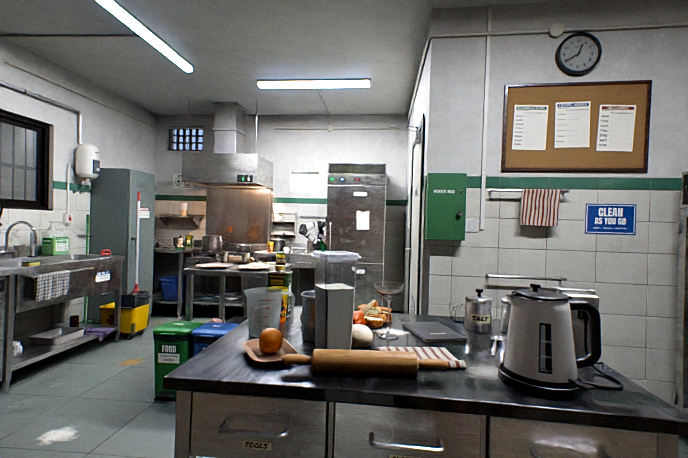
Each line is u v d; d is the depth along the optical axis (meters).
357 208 4.515
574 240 2.554
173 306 5.514
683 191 2.340
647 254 2.506
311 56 3.452
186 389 0.911
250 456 0.907
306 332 1.216
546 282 2.575
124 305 3.949
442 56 2.653
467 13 2.633
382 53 3.354
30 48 3.533
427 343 1.233
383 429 0.871
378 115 5.188
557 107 2.557
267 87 4.085
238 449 0.910
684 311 2.316
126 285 4.278
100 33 3.182
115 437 2.214
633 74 2.519
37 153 3.777
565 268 2.561
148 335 4.125
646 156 2.493
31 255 3.535
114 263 3.751
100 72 4.024
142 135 5.212
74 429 2.293
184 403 0.939
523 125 2.581
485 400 0.842
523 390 0.889
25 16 2.978
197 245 5.451
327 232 4.557
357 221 4.515
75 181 4.124
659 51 2.502
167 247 5.053
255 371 0.963
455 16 2.642
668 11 2.496
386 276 5.176
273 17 2.827
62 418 2.415
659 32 2.502
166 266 5.532
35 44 3.446
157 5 2.734
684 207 2.331
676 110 2.492
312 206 5.288
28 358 2.946
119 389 2.822
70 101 4.042
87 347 3.713
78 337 3.467
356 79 3.926
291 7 2.690
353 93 4.380
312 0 2.600
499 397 0.859
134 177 4.340
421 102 3.237
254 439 0.905
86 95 4.222
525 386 0.886
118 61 3.724
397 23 2.859
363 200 4.507
